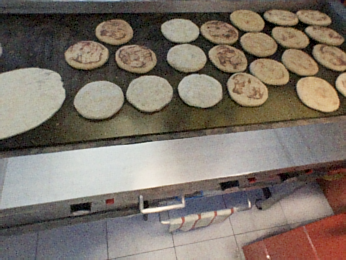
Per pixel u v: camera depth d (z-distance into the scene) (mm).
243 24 666
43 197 341
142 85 499
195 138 422
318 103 529
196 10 695
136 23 640
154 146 405
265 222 1291
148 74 543
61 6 614
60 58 541
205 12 704
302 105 542
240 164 404
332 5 738
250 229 1263
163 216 1253
